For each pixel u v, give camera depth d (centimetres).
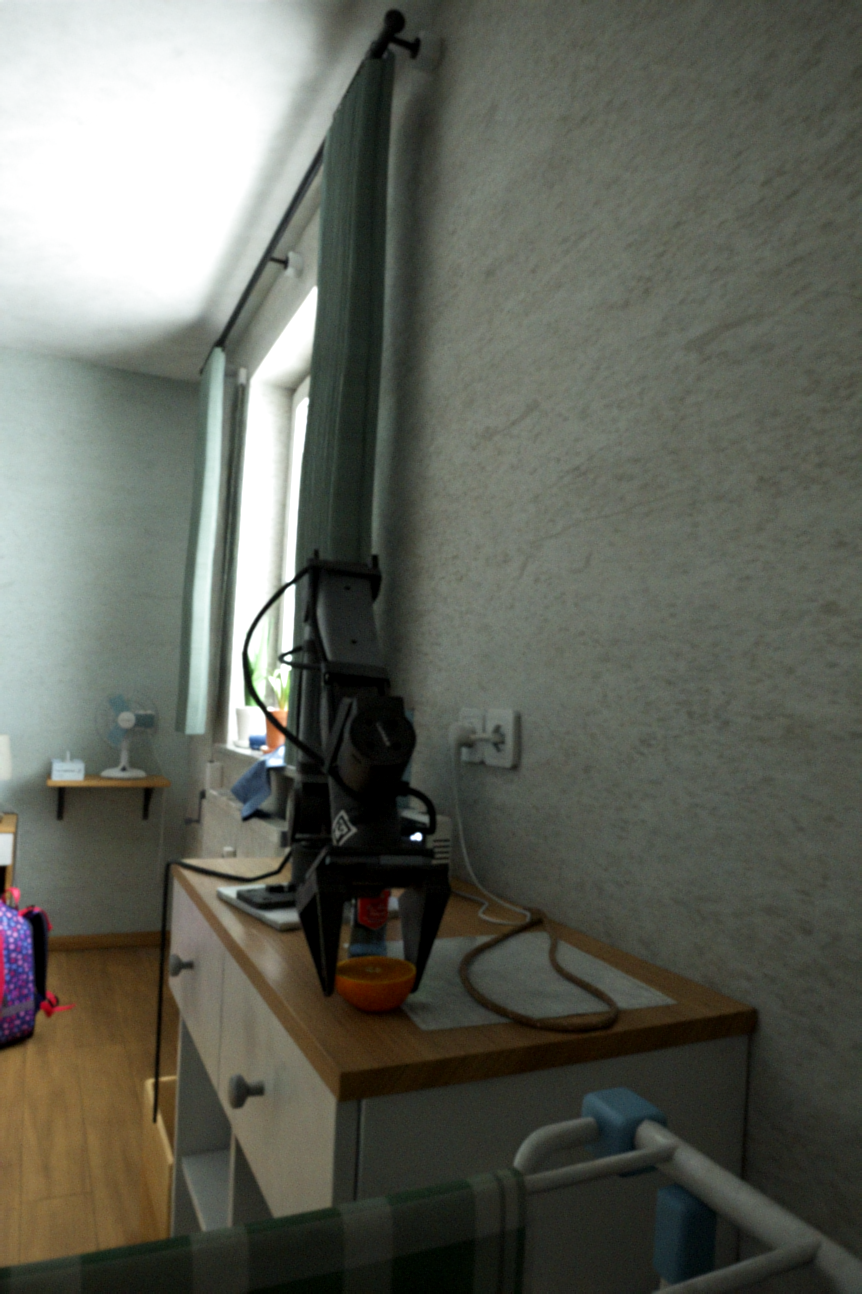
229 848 230.5
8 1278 21.0
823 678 71.2
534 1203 31.5
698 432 87.4
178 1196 127.7
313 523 163.1
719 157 86.5
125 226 245.5
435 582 144.5
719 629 82.9
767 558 77.8
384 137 155.4
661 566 91.5
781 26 79.2
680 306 91.1
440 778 137.6
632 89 101.3
